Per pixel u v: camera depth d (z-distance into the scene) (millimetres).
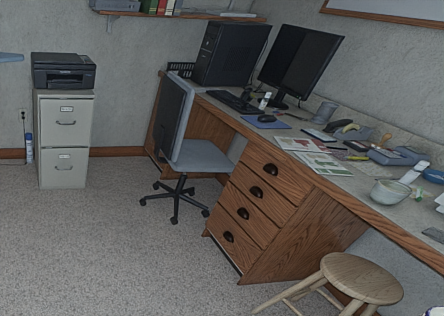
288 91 1713
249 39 1911
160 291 1676
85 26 2114
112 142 2798
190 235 2060
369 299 1126
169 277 1758
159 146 1924
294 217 1359
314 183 1192
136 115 2642
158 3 1790
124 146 2840
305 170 1226
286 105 1814
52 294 1622
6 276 1701
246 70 2049
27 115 2504
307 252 1586
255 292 1705
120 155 2897
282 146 1352
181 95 1581
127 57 2296
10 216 2117
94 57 2263
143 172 2695
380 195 1013
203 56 2018
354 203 1054
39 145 2113
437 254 852
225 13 1978
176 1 1788
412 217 984
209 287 1716
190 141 2085
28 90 2364
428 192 1111
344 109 1585
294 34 1662
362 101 1515
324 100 1683
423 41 1276
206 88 2045
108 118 2625
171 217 2135
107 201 2320
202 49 2024
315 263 1680
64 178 2321
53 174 2281
